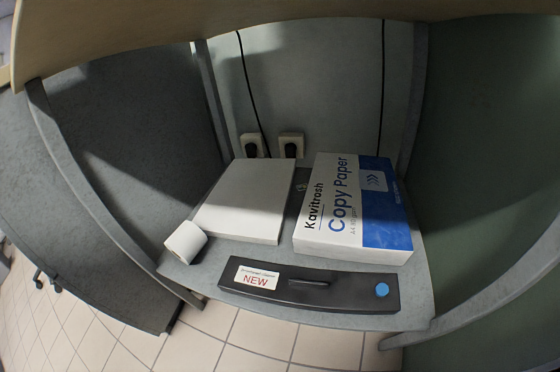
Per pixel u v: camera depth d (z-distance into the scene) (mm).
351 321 220
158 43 281
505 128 127
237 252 353
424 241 377
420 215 423
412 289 232
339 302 229
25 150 112
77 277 195
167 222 443
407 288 237
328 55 433
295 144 589
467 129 224
